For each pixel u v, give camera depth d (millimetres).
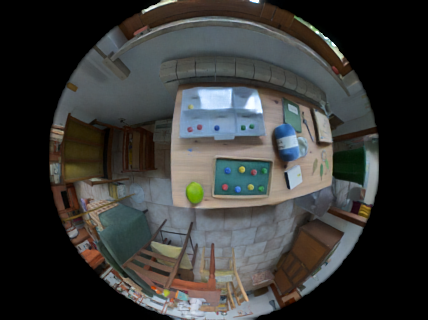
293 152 259
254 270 992
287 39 98
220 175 326
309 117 342
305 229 770
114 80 261
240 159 325
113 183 906
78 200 1003
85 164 414
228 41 210
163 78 311
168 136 862
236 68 292
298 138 318
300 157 336
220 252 1016
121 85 333
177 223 1032
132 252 457
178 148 336
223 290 540
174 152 336
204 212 1038
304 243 650
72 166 220
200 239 1025
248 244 1021
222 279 549
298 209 1034
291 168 326
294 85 299
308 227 774
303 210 1032
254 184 325
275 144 337
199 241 1024
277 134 295
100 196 1032
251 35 158
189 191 279
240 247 1019
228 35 177
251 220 1034
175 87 384
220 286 966
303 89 298
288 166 335
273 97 344
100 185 1040
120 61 161
